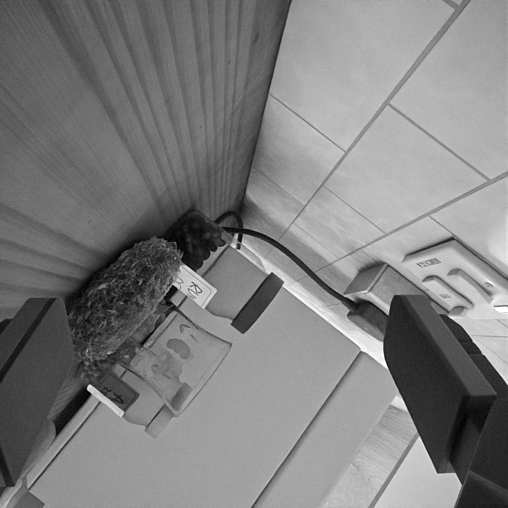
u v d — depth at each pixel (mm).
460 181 264
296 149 371
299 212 496
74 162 157
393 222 365
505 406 76
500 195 250
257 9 204
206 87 215
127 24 129
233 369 530
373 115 266
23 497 413
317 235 522
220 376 527
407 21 196
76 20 111
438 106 225
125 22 128
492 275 318
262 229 669
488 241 297
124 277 269
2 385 80
